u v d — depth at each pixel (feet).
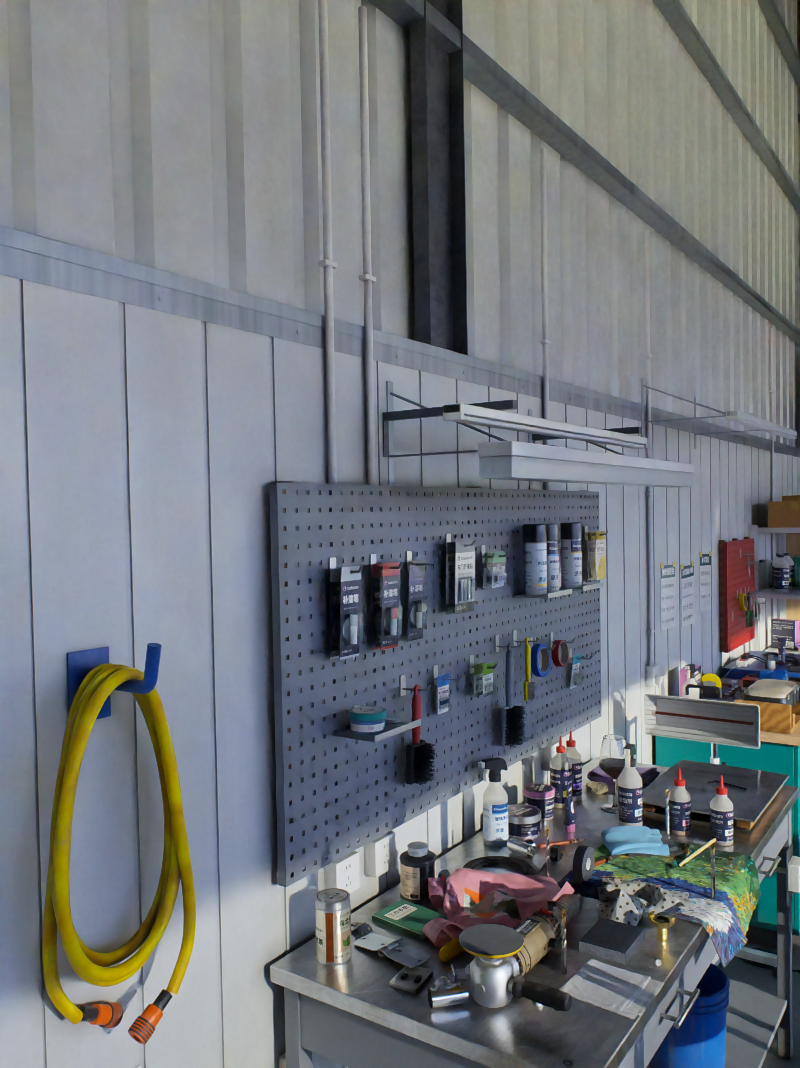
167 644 5.248
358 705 6.543
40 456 4.548
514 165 9.592
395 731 6.275
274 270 6.404
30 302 4.499
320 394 6.433
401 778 7.041
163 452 5.220
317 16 6.804
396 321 7.709
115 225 5.357
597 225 11.592
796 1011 10.332
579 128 11.085
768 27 20.262
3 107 4.751
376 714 6.212
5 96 4.761
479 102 8.939
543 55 10.200
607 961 5.867
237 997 5.739
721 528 15.860
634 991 5.468
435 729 7.467
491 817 7.902
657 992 5.465
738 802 8.517
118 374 4.951
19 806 4.454
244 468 5.783
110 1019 4.717
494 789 7.930
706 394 15.979
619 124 12.262
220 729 5.609
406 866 6.801
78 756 4.299
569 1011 5.289
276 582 5.852
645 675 12.410
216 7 6.047
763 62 19.835
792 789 9.361
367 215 6.800
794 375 23.020
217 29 6.055
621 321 12.343
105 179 5.187
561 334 10.862
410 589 7.005
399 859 7.299
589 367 11.560
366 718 6.194
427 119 7.636
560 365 10.616
